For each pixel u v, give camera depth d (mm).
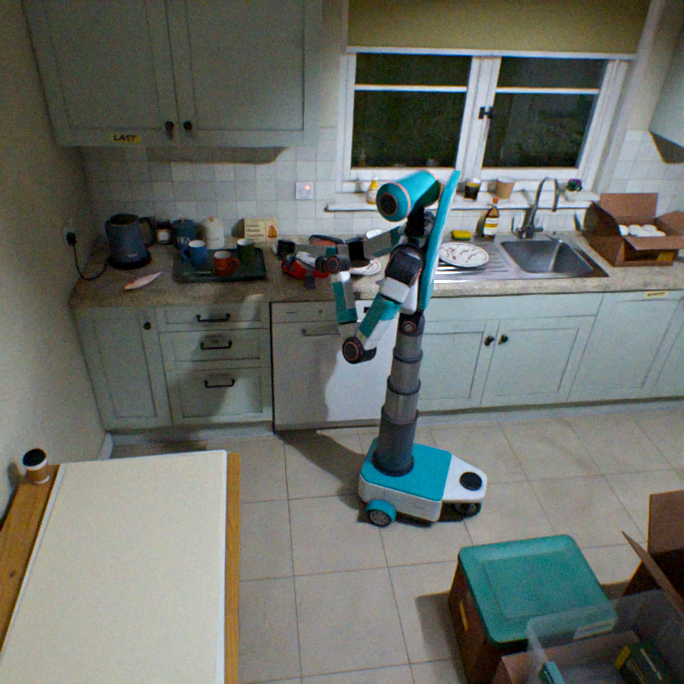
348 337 2065
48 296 2195
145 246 2710
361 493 2640
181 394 2801
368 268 2748
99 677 1332
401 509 2593
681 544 2069
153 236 2708
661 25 2697
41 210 2160
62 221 2387
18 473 1867
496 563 2089
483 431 3182
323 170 2863
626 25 2730
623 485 2902
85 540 1628
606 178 3147
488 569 2067
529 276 2757
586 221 3230
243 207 2916
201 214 2907
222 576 1556
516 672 1693
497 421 3257
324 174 2875
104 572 1550
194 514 1717
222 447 2998
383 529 2622
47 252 2203
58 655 1369
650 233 3003
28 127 2068
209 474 1847
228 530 1700
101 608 1468
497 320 2794
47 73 2188
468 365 2943
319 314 2630
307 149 2793
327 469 2904
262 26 2202
